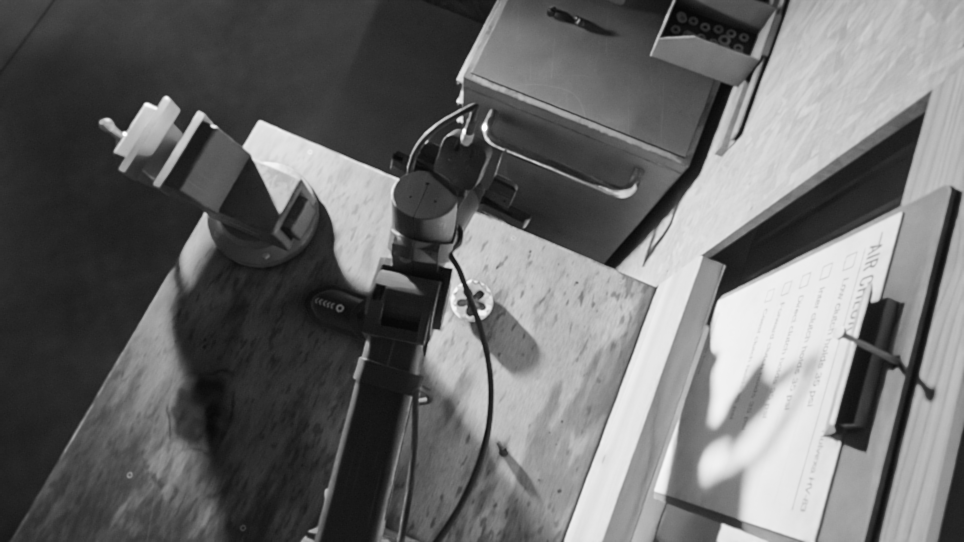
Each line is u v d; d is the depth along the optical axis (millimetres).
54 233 1977
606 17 1110
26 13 2188
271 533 904
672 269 954
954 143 369
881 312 346
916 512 278
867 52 558
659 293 972
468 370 971
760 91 883
